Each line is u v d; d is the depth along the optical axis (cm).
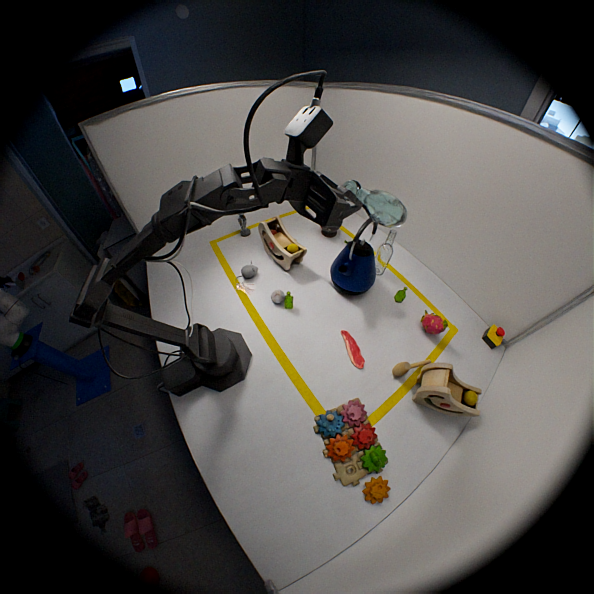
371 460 39.0
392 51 64.3
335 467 39.5
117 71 90.6
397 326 65.6
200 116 64.3
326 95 77.0
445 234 68.5
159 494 76.7
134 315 33.3
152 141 60.4
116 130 47.8
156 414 110.6
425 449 40.5
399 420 46.7
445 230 67.7
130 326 31.4
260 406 50.4
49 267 85.9
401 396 51.0
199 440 43.2
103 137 46.2
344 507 33.2
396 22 50.1
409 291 75.2
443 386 38.1
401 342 61.8
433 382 40.8
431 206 68.3
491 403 40.4
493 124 32.5
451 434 41.9
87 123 38.0
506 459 20.9
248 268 75.9
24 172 57.7
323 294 74.0
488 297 60.6
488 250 54.2
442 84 58.9
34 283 76.9
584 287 26.7
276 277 78.9
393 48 62.6
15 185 57.2
